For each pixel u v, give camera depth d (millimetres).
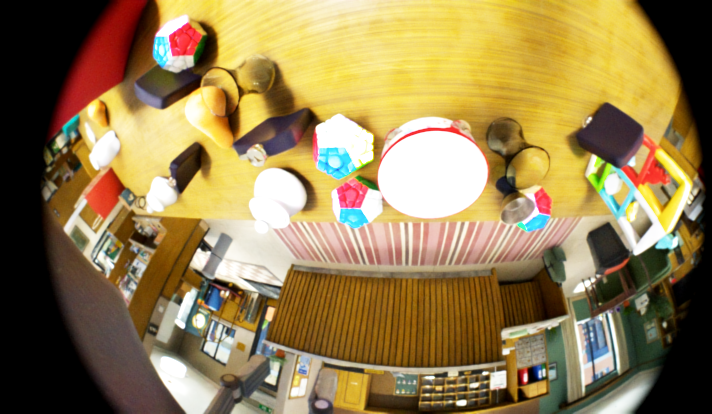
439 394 2435
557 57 141
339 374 2819
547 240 1567
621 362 1239
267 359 104
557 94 175
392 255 1987
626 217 153
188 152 274
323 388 85
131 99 209
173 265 1574
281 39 181
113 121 241
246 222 1931
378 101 239
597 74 127
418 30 167
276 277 3084
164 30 100
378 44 185
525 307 1877
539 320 1707
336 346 1693
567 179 266
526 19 123
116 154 316
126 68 150
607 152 135
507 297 2037
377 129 269
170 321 1334
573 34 108
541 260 1859
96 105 156
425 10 148
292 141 201
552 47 135
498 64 175
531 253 1753
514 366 2363
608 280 1775
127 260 1521
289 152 311
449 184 266
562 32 114
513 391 2062
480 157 228
